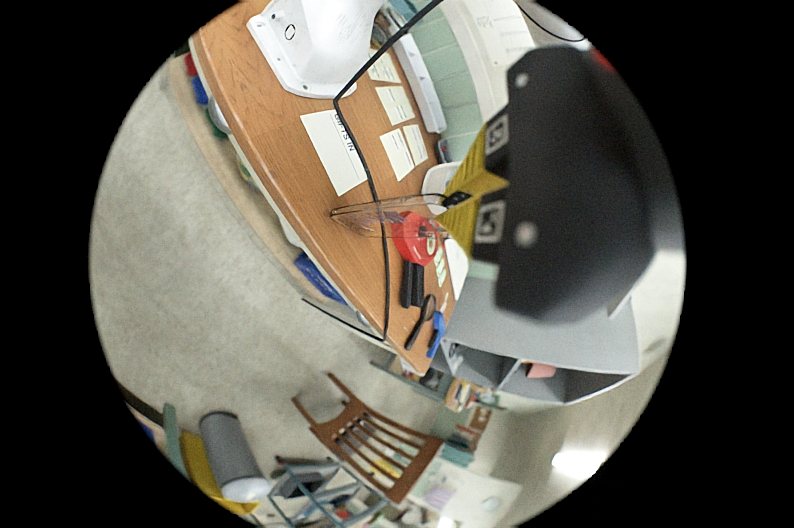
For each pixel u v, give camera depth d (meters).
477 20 0.190
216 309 0.693
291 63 0.133
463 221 0.105
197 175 0.551
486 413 4.476
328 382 1.316
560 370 0.885
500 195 0.069
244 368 0.793
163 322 0.453
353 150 0.254
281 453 0.880
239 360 0.775
